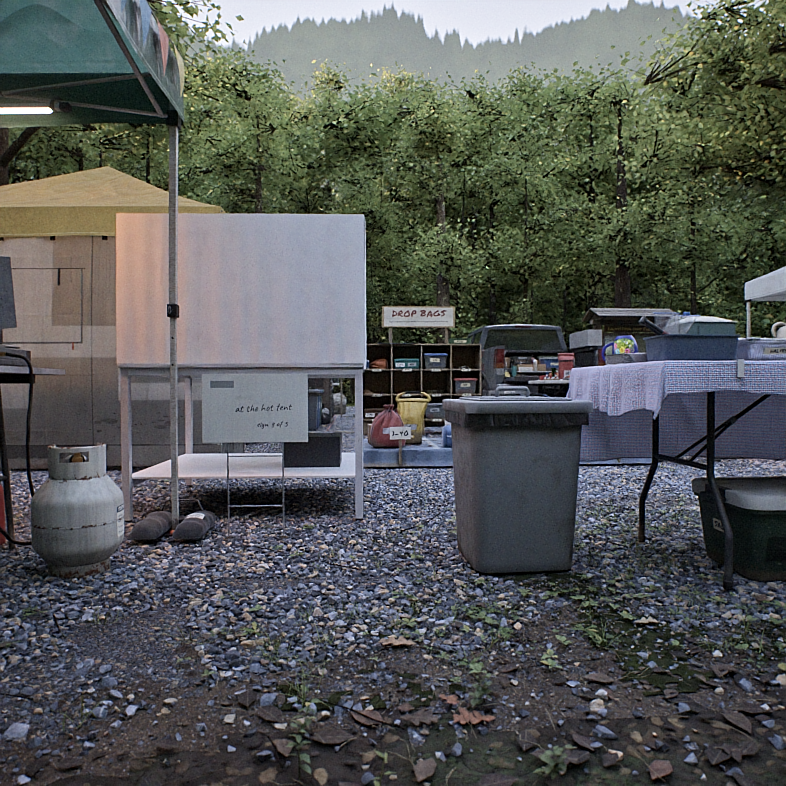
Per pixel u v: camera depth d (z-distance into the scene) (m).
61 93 2.608
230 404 2.561
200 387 4.657
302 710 1.099
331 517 3.005
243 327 2.848
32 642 1.488
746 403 2.581
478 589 1.897
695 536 2.515
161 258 2.824
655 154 11.979
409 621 1.633
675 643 1.466
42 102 2.606
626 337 2.312
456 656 1.444
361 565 2.191
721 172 12.756
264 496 3.555
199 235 2.835
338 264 2.872
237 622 1.643
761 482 2.202
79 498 1.979
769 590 1.875
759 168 12.436
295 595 1.856
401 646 1.507
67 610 1.716
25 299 4.545
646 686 1.282
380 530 2.727
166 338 2.833
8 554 2.297
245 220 2.844
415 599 1.825
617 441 2.557
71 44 2.471
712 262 24.371
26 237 4.554
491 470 2.041
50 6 2.319
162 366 2.840
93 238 4.592
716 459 5.055
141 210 4.606
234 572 2.078
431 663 1.410
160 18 10.270
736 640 1.495
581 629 1.566
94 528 2.000
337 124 40.725
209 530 2.708
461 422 2.096
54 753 1.041
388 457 4.791
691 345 1.788
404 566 2.154
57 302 4.570
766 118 12.345
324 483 4.035
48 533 1.953
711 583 1.938
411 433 5.197
